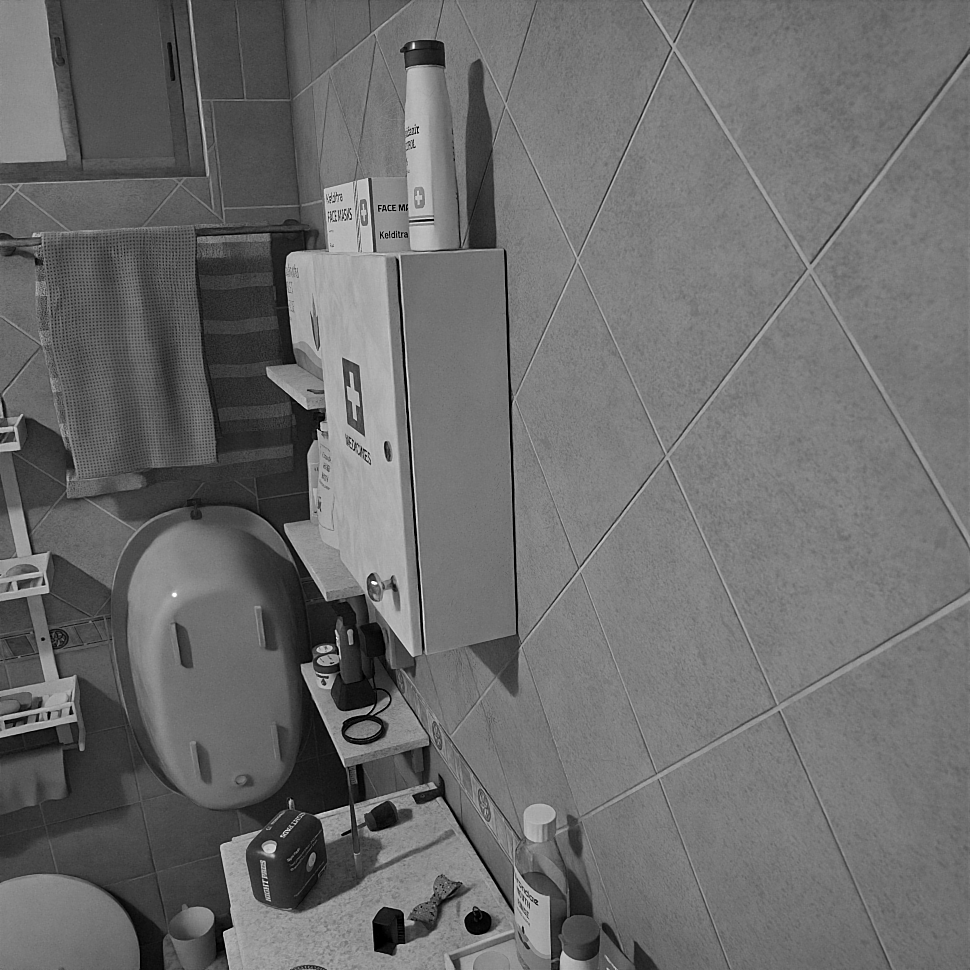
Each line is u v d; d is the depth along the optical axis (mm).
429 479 904
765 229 522
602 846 874
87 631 1815
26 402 1655
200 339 1597
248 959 1093
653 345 654
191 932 1968
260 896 1168
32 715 1726
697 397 613
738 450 579
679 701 696
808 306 498
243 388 1746
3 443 1540
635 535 721
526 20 759
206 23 1607
